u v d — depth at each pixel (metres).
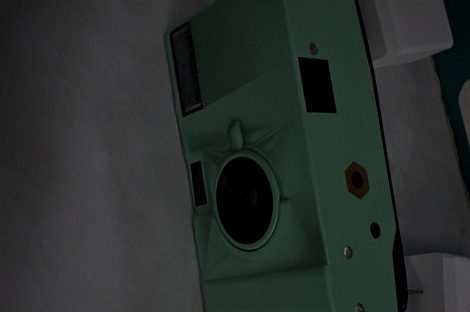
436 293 0.283
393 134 0.318
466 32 0.332
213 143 0.217
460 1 0.330
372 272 0.197
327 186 0.189
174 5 0.239
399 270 0.206
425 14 0.299
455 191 0.349
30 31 0.200
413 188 0.323
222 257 0.218
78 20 0.212
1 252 0.186
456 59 0.339
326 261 0.185
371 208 0.201
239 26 0.202
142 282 0.215
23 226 0.191
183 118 0.227
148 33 0.229
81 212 0.203
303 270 0.190
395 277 0.204
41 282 0.192
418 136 0.332
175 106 0.233
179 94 0.228
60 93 0.204
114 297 0.207
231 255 0.214
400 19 0.285
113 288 0.207
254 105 0.201
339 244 0.189
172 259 0.224
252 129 0.203
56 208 0.198
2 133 0.190
